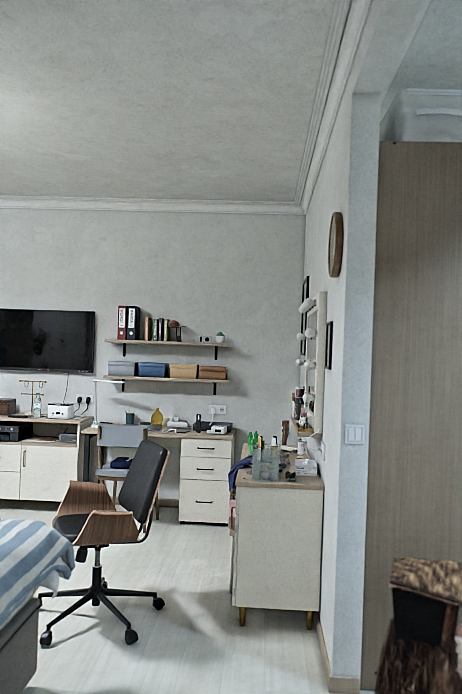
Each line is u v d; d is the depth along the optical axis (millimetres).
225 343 5172
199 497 4851
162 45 2625
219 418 5393
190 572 3836
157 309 5425
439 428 2540
